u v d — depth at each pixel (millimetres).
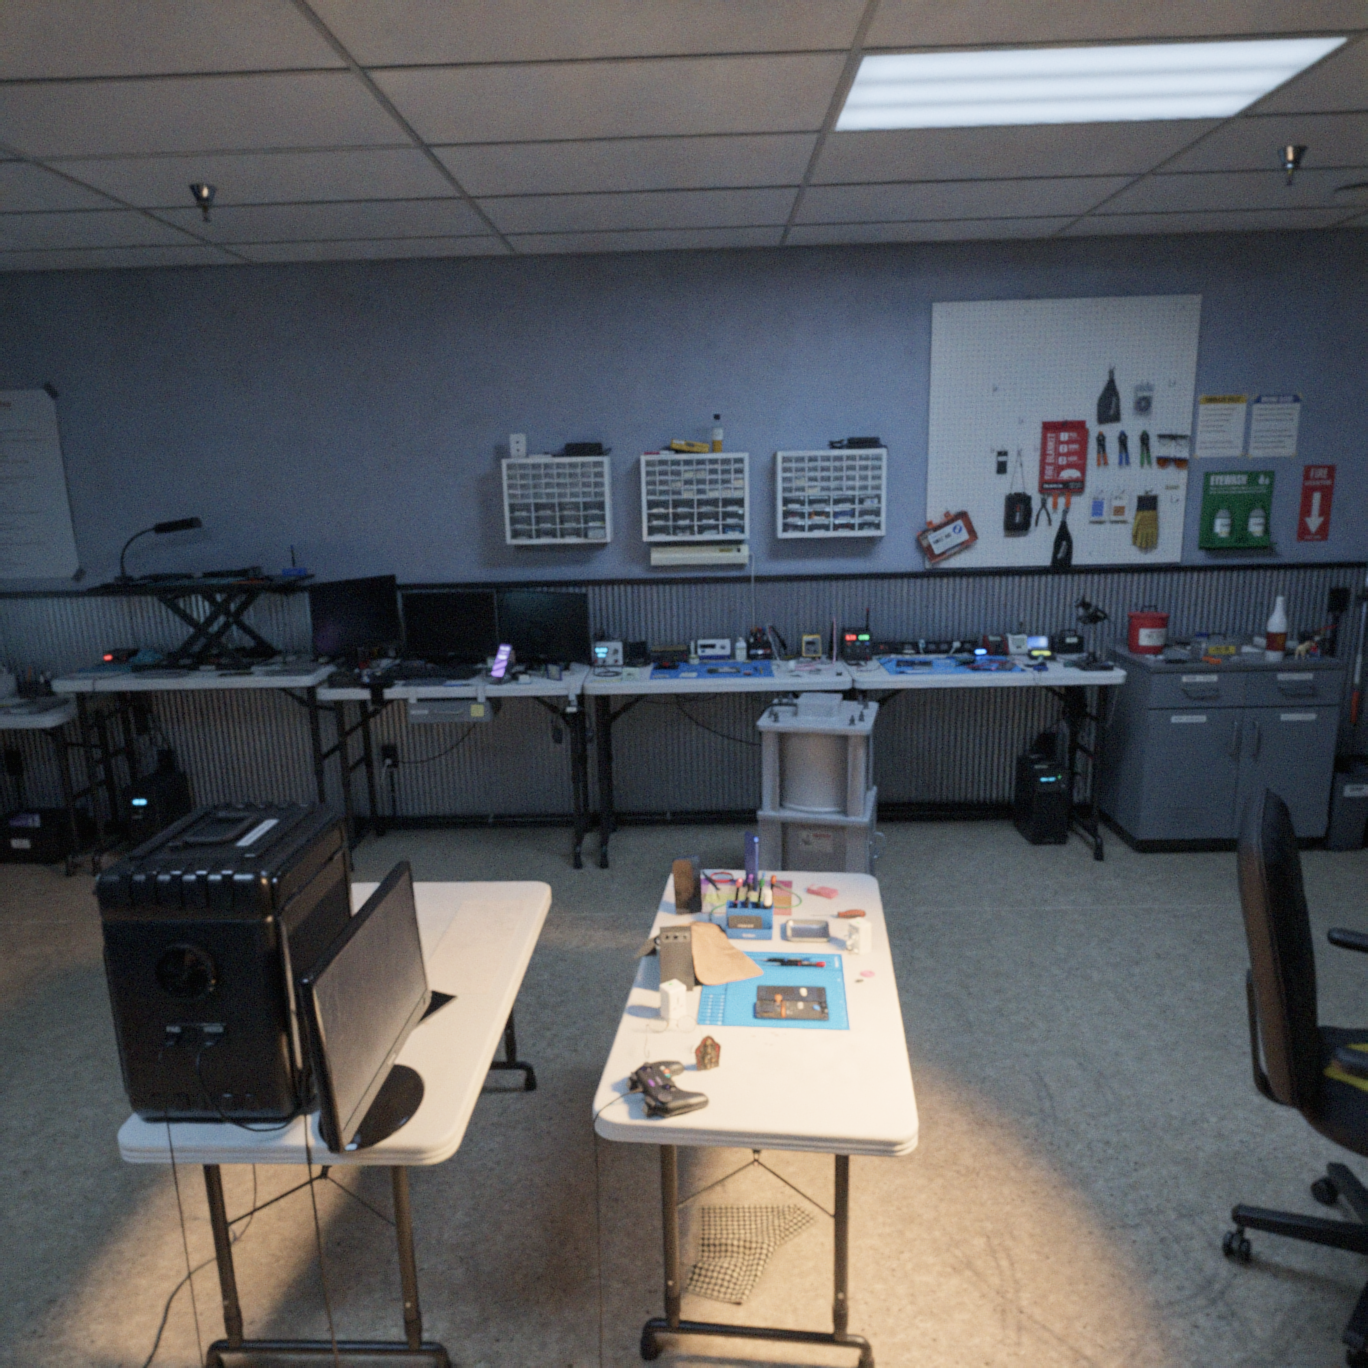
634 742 5180
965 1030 3298
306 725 5205
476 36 2341
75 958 3961
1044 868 4583
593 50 2437
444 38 2347
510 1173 2682
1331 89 2831
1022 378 4755
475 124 2930
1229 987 3521
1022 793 4963
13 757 5242
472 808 5280
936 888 4400
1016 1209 2506
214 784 5284
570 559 5007
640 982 2403
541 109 2823
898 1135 1836
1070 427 4783
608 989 3618
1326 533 4893
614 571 5014
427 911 2824
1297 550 4916
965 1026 3321
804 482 4739
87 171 3277
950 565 4950
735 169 3444
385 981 1939
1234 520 4886
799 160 3361
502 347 4799
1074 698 4899
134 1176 2709
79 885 4680
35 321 4822
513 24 2283
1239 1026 3279
